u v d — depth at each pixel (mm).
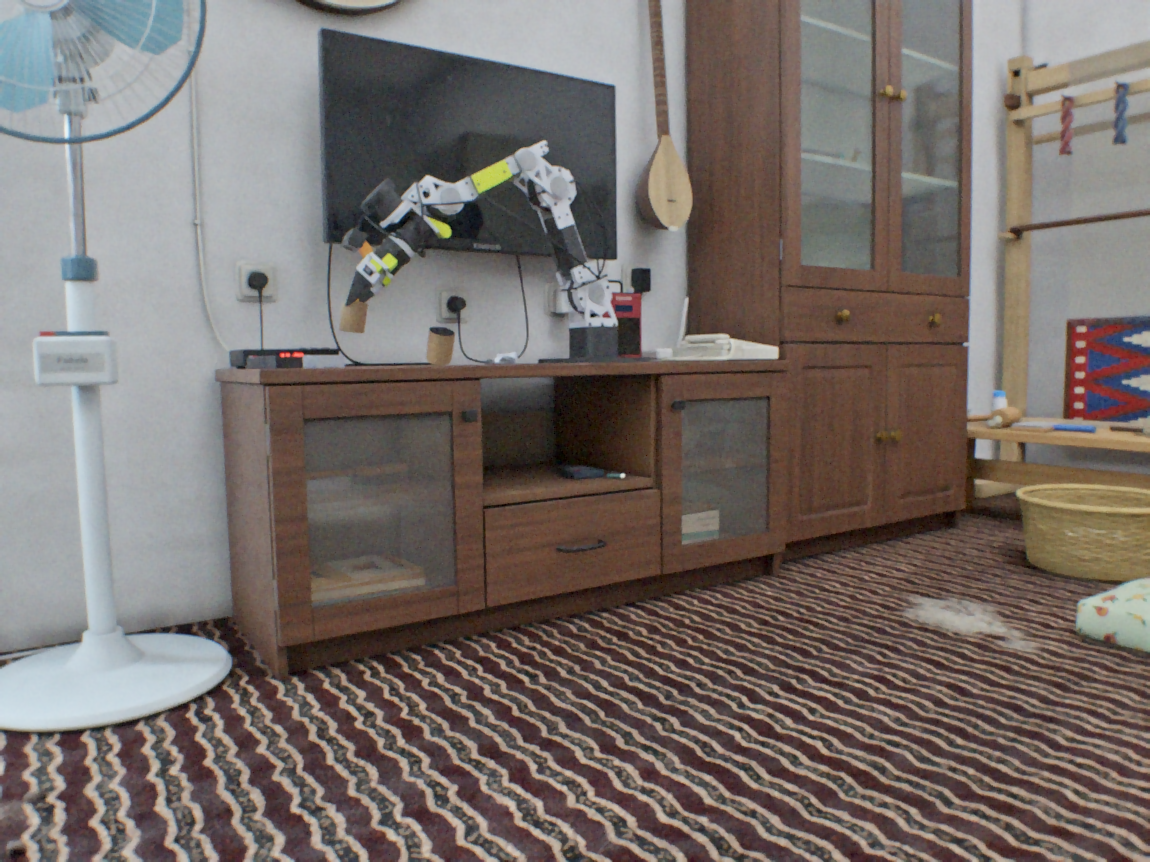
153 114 1215
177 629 1638
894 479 2295
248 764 1078
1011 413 2549
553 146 1942
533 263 2059
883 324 2222
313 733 1171
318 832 919
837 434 2150
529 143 1907
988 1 3037
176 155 1605
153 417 1618
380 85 1708
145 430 1612
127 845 888
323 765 1076
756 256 2083
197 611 1687
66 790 1004
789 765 1061
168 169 1600
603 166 2022
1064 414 2976
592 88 1989
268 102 1692
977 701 1243
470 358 1928
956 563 2082
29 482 1509
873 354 2207
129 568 1612
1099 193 2836
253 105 1676
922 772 1033
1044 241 3174
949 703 1239
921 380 2332
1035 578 1924
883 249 2201
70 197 1270
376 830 923
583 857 869
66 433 1537
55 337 1230
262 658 1475
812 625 1622
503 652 1499
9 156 1454
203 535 1684
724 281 2186
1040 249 3189
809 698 1272
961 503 2484
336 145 1669
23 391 1494
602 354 1745
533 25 2011
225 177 1658
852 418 2179
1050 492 2165
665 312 2295
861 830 907
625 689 1322
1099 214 2993
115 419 1581
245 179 1679
